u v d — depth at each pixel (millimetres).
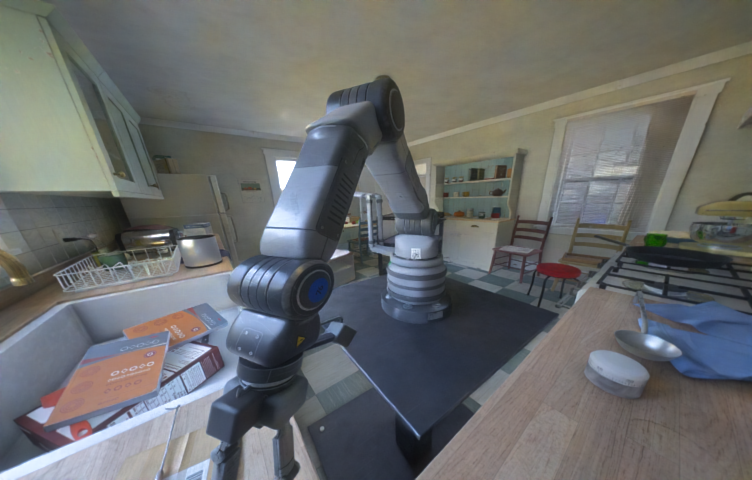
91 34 1199
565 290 2223
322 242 172
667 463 249
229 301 1009
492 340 491
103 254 1002
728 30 1327
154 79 1651
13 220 831
